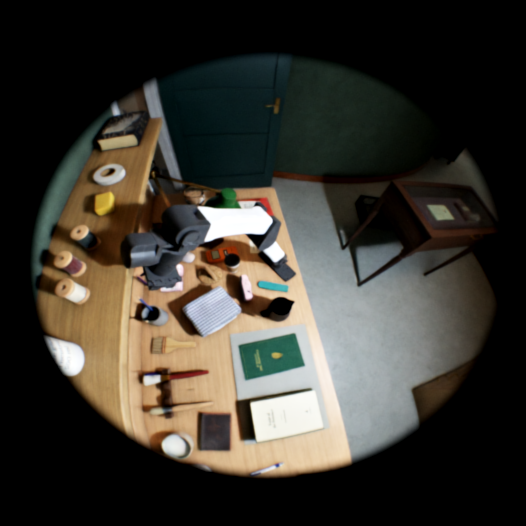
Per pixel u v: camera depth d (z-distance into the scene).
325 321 1.744
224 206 0.692
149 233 0.366
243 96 1.491
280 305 0.859
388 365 1.599
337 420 0.663
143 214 0.923
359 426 1.352
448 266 2.182
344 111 1.789
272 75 1.369
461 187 1.412
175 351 0.732
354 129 1.970
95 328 0.325
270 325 0.815
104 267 0.383
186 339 0.758
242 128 1.769
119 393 0.281
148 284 0.436
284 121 1.936
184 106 1.485
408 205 1.213
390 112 1.790
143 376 0.675
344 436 0.635
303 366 0.746
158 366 0.699
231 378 0.707
